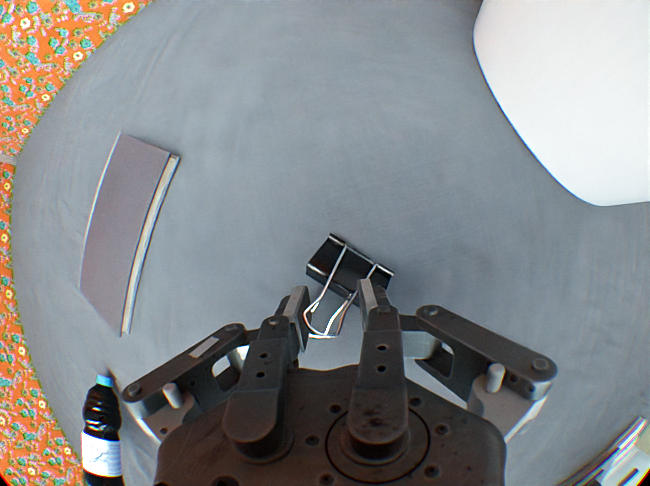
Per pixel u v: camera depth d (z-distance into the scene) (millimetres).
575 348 135
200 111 198
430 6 171
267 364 63
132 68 226
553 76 86
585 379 127
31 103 243
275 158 184
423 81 170
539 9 63
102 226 193
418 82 170
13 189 320
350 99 178
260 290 180
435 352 83
